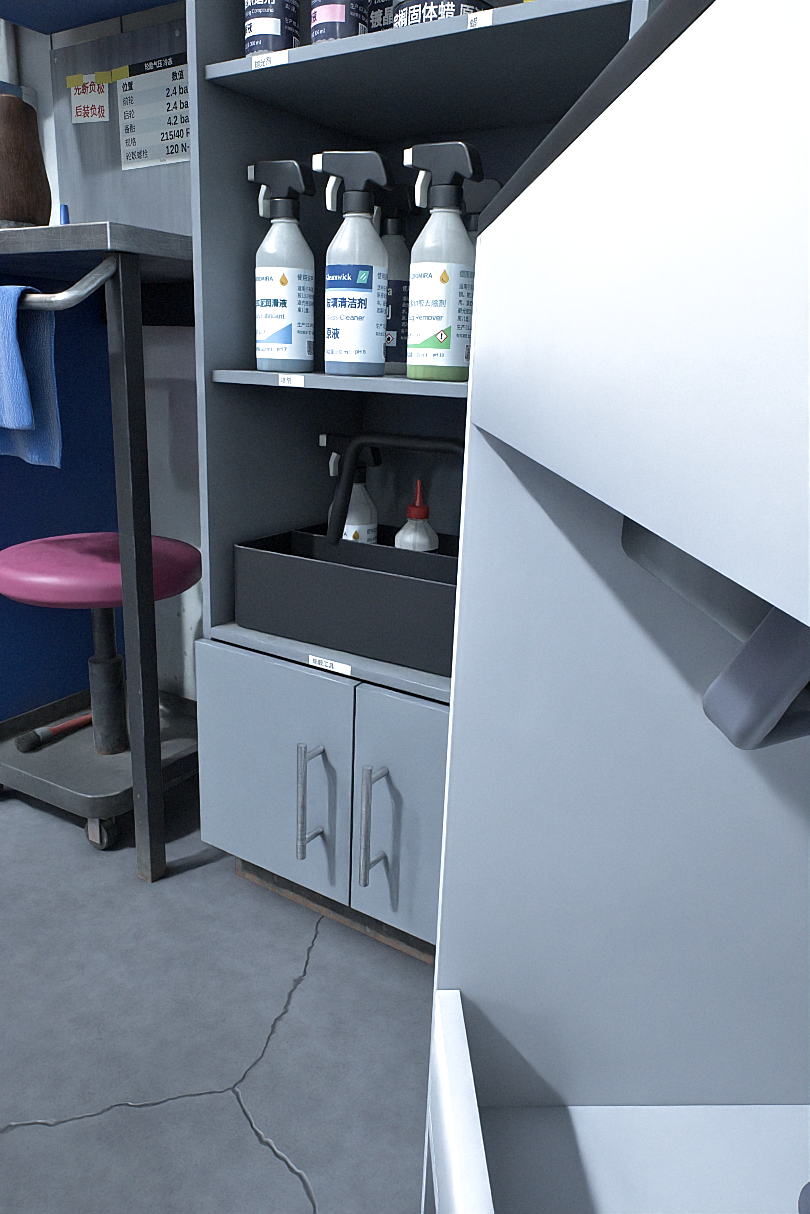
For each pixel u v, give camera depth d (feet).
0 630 4.939
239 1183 2.615
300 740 3.454
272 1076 3.005
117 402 3.470
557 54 2.740
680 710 1.983
